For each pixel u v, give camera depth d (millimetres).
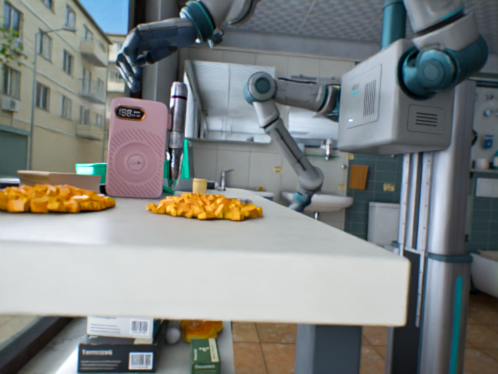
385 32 836
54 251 146
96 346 769
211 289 151
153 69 1983
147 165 449
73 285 147
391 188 2966
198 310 151
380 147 793
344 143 914
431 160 835
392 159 2960
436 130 734
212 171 2859
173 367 814
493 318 2389
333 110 1015
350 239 205
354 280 156
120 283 149
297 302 154
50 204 239
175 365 823
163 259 150
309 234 215
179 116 464
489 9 2411
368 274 156
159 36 497
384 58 757
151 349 782
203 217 253
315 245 178
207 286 151
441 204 810
